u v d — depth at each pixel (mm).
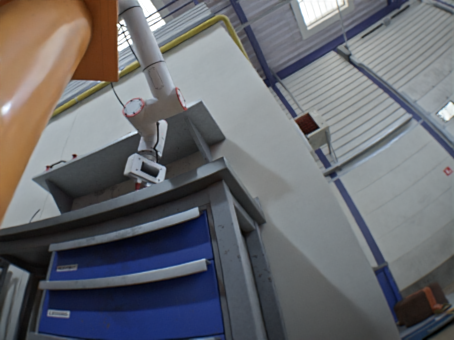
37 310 826
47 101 185
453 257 1739
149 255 527
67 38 242
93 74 379
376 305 323
